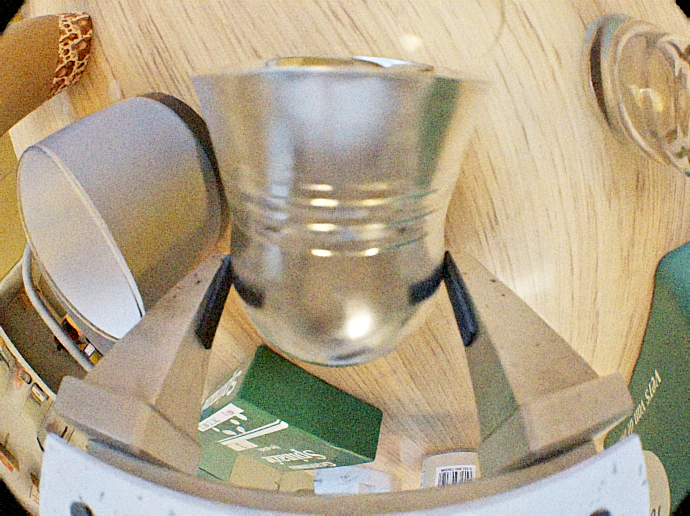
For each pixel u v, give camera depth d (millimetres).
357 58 89
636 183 88
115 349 58
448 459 248
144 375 53
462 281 84
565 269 121
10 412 606
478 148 101
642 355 133
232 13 84
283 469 259
